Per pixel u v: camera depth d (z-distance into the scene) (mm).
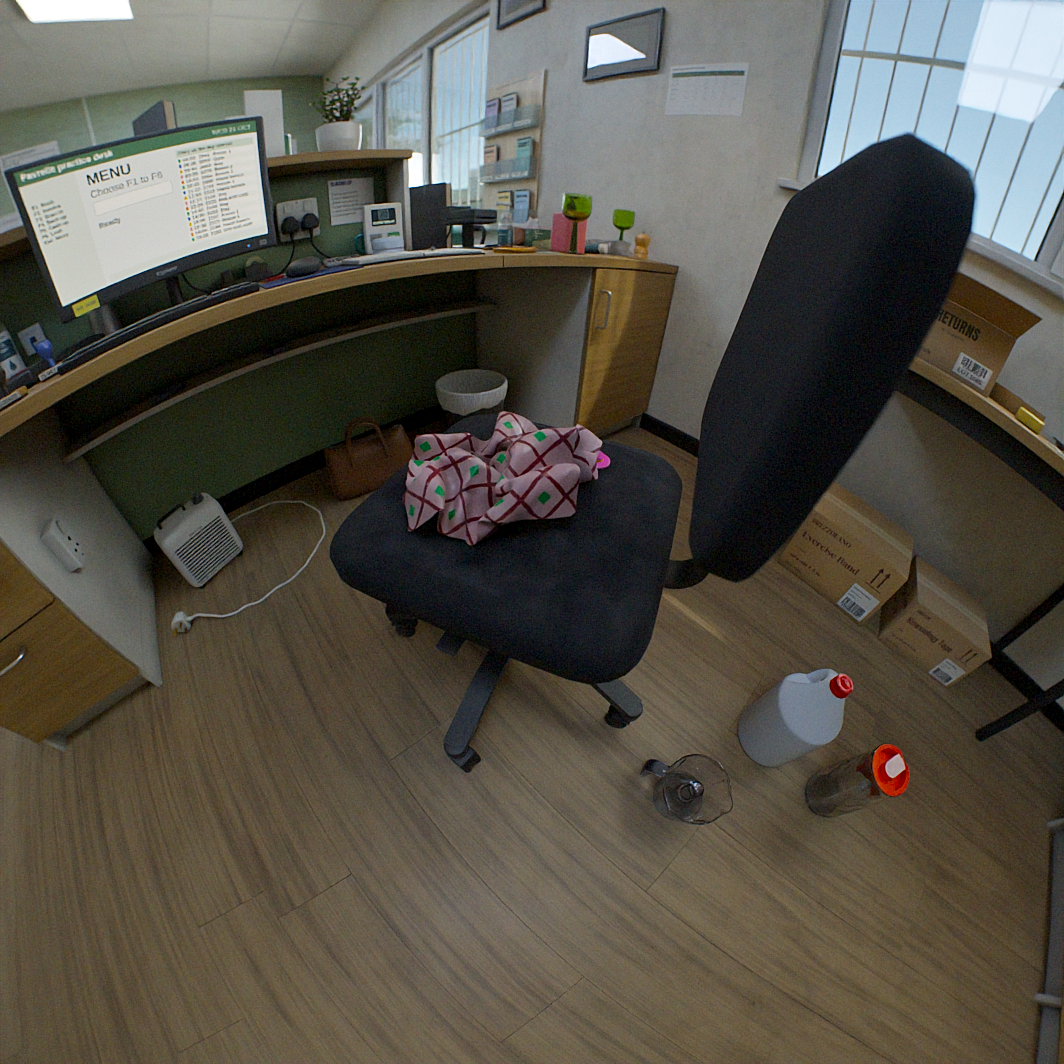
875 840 501
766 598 998
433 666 809
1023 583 646
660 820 596
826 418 153
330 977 329
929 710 711
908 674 801
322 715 694
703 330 1216
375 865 501
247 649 774
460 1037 287
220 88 1145
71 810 354
